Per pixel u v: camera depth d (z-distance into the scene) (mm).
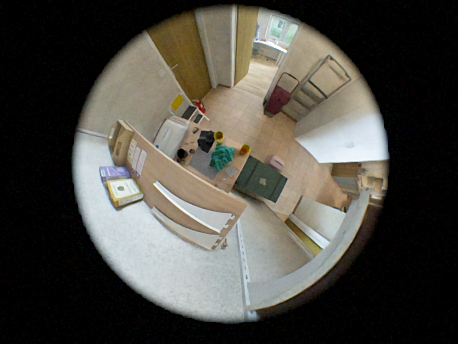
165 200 220
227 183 728
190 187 222
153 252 86
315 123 825
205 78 1137
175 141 628
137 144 229
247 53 808
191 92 1134
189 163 734
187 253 151
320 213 761
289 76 657
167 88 628
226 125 1501
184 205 208
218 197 220
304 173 1460
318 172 1456
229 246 260
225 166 733
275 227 584
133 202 171
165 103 763
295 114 1307
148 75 297
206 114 1514
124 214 104
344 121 332
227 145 740
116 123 186
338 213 441
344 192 1260
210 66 903
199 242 199
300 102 922
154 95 536
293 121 1506
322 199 1424
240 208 219
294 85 750
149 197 220
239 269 149
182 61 507
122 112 288
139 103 423
